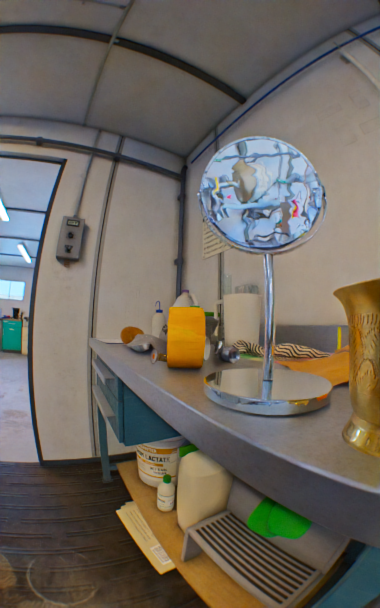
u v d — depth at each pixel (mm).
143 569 381
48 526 486
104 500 762
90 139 1199
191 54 651
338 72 400
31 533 408
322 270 642
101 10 294
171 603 231
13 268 4875
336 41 307
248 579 202
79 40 459
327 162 585
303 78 569
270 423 142
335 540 192
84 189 1188
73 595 190
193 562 370
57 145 1075
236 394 178
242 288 905
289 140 726
